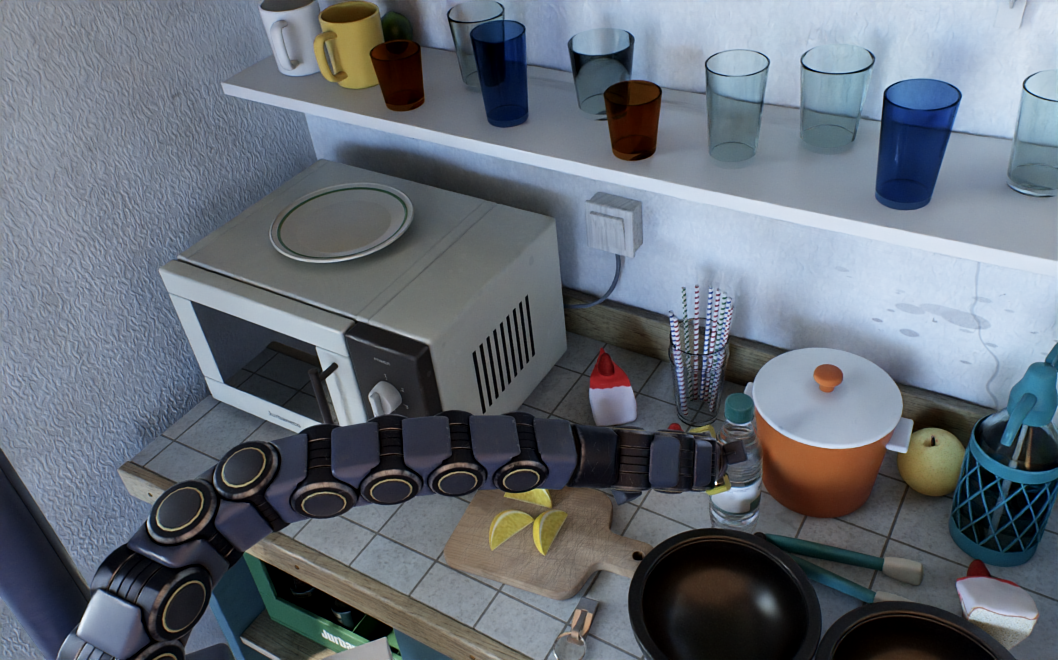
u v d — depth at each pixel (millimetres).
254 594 1718
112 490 1502
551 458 809
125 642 721
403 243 1338
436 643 1179
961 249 909
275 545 1277
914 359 1276
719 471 999
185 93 1423
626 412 1384
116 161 1354
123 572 743
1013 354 1197
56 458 1401
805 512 1231
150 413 1523
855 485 1187
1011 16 970
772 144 1084
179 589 737
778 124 1120
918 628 1032
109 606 735
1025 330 1170
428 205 1414
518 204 1495
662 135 1125
